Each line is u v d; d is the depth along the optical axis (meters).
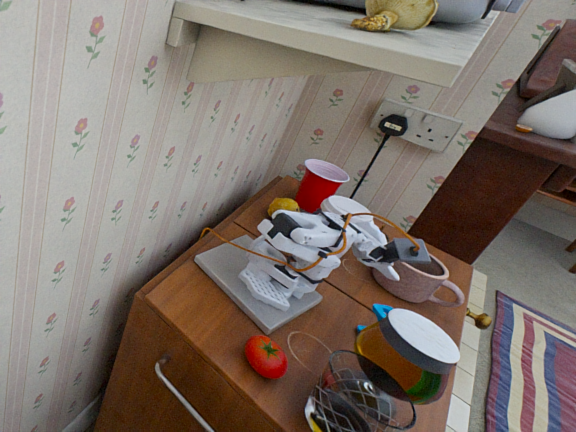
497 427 1.142
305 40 0.373
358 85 0.983
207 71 0.517
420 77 0.312
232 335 0.631
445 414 0.548
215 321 0.652
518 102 0.987
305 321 0.666
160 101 0.568
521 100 1.004
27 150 0.418
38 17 0.349
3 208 0.433
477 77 0.813
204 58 0.516
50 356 0.701
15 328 0.570
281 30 0.388
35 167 0.439
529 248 1.906
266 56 0.451
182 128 0.660
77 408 0.952
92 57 0.423
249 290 0.696
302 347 0.622
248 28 0.414
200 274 0.741
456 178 0.906
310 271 0.648
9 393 0.652
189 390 0.646
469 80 0.823
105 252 0.667
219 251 0.778
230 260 0.758
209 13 0.447
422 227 0.975
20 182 0.433
